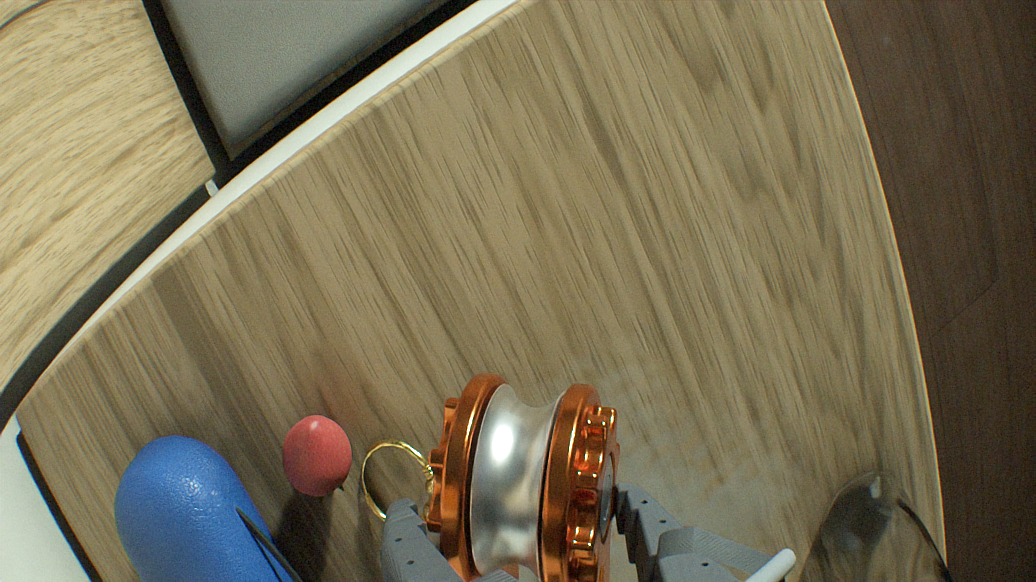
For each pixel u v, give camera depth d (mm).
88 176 378
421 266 245
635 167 236
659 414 261
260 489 269
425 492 269
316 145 233
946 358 1145
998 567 1313
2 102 292
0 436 255
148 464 233
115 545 279
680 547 150
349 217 240
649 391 258
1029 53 971
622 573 281
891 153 1042
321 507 271
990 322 1127
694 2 221
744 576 283
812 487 272
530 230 242
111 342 251
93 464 267
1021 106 1007
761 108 231
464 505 183
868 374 258
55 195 339
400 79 230
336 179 236
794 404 261
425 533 191
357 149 233
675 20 223
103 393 257
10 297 276
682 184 238
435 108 230
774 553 280
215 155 598
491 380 200
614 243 243
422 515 262
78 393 258
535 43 225
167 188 468
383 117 231
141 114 462
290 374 255
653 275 246
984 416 1184
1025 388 1172
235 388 257
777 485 271
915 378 260
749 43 225
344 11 520
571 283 247
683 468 268
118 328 250
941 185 1056
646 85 229
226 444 263
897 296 250
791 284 248
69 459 267
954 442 1196
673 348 254
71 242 344
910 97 1015
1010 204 1062
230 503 241
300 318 249
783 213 241
